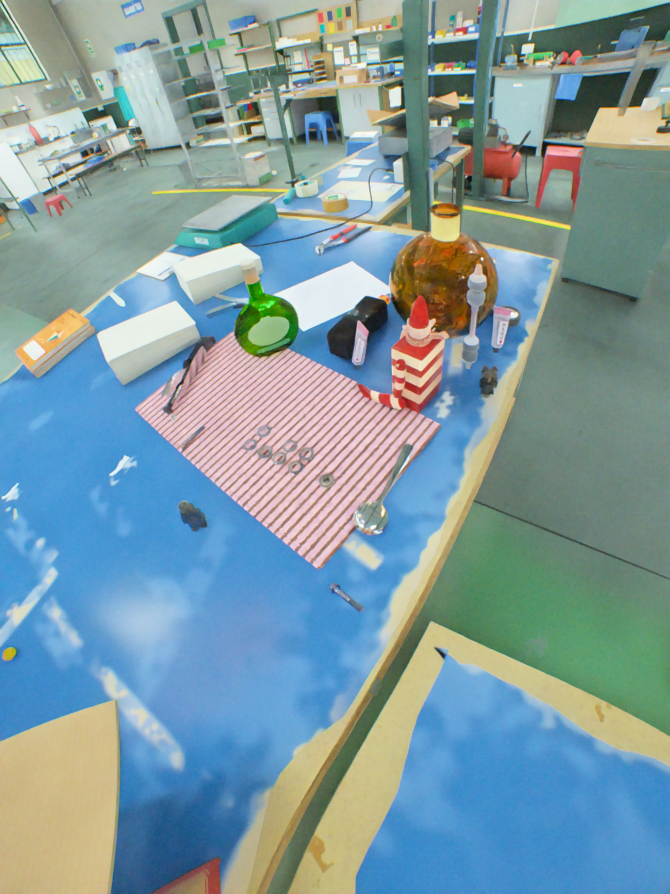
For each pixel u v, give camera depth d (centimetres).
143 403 92.2
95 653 56.2
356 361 86.1
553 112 396.3
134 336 98.7
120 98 704.6
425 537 62.7
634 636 105.0
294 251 130.3
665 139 151.6
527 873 35.0
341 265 119.5
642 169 154.1
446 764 41.8
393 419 78.3
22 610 62.1
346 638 54.5
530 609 117.6
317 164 416.7
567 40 353.0
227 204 146.1
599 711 42.4
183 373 91.4
